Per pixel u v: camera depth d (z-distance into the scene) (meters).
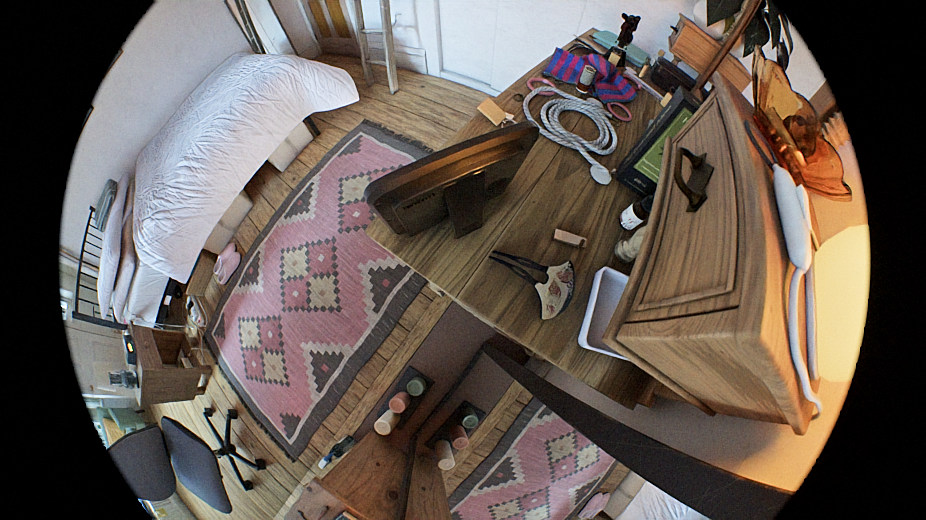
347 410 0.904
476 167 0.231
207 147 0.658
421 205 0.251
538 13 0.732
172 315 0.971
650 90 0.484
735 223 0.078
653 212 0.192
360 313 1.023
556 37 0.812
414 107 1.378
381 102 1.405
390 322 1.015
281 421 0.852
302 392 0.909
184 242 0.716
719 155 0.110
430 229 0.351
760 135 0.070
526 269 0.335
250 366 0.925
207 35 0.557
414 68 1.479
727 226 0.087
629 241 0.308
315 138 1.331
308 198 1.188
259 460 0.739
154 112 0.544
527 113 0.409
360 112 1.383
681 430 0.182
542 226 0.353
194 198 0.692
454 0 0.859
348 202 1.175
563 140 0.389
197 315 0.950
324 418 0.879
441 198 0.260
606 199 0.368
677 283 0.119
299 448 0.816
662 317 0.119
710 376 0.094
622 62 0.499
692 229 0.125
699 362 0.093
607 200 0.368
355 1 0.802
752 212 0.059
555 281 0.310
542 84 0.454
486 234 0.349
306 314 1.016
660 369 0.145
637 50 0.534
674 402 0.228
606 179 0.375
